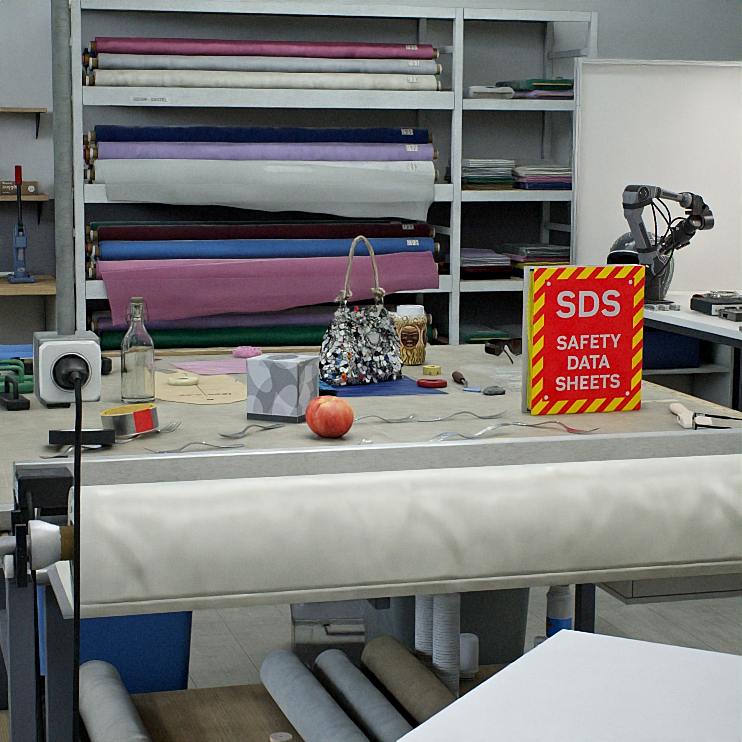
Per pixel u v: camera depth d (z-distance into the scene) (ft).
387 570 7.005
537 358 11.714
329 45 23.111
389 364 13.326
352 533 6.906
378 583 7.027
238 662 15.854
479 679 13.750
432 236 24.009
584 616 14.177
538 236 25.758
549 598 13.486
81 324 22.265
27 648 6.776
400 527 6.961
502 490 7.122
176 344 22.955
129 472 7.972
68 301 6.309
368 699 12.304
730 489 7.381
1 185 23.010
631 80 22.333
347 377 13.064
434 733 5.222
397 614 14.152
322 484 6.972
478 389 12.850
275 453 8.155
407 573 7.039
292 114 24.477
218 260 22.832
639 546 7.290
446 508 7.026
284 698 12.581
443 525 7.011
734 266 23.156
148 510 6.718
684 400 12.495
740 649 16.369
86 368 6.218
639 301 11.918
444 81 25.026
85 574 6.639
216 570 6.788
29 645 6.776
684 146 22.690
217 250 22.890
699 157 22.778
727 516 7.361
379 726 11.831
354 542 6.912
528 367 11.822
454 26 23.134
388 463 8.316
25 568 6.647
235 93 22.402
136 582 6.716
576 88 22.060
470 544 7.058
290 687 12.577
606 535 7.222
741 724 5.323
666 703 5.514
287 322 23.609
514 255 24.378
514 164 23.762
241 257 23.025
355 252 23.424
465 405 12.193
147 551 6.683
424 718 11.985
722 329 18.635
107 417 10.764
